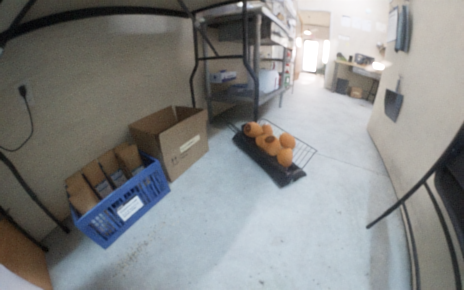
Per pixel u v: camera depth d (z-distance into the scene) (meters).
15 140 0.201
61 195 0.432
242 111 1.561
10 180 0.185
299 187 0.683
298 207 0.590
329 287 0.314
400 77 0.581
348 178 0.708
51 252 0.294
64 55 0.299
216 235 0.503
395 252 0.331
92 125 0.535
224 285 0.358
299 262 0.403
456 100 0.165
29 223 0.257
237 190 0.683
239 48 1.412
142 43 0.605
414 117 0.474
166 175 0.704
